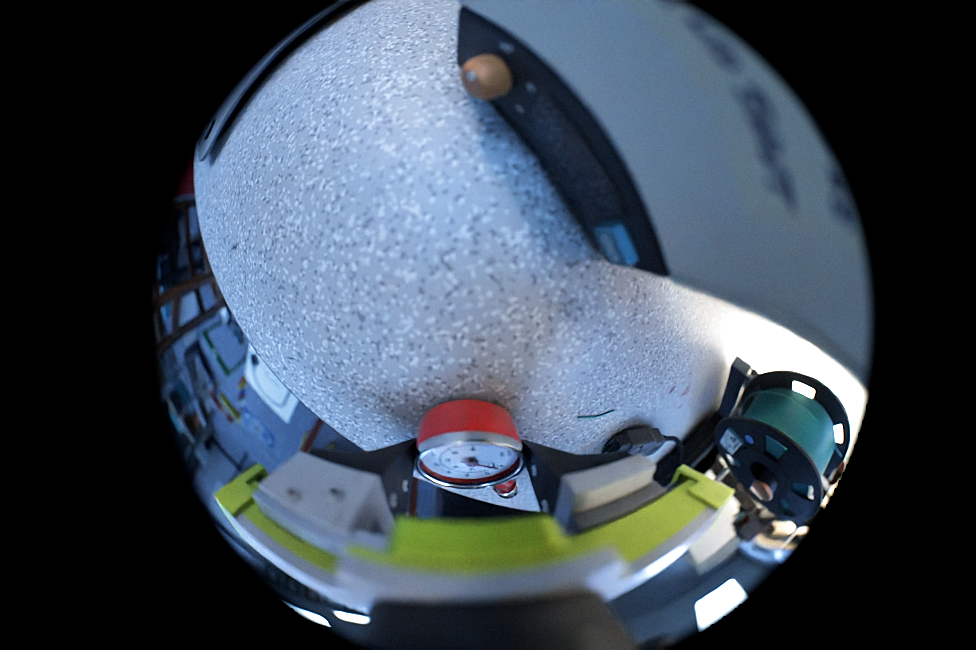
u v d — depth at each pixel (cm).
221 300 23.0
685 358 15.0
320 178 5.2
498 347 10.2
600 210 6.3
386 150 5.7
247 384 67.7
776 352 26.7
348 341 8.3
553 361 11.2
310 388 8.6
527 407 12.2
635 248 6.1
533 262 9.0
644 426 17.6
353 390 9.3
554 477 6.5
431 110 5.4
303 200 5.3
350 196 6.1
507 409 11.9
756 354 27.8
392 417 10.5
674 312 12.3
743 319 17.4
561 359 11.3
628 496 5.1
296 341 7.5
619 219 5.8
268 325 6.5
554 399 12.4
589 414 13.9
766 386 10.2
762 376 10.7
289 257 6.0
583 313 10.5
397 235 7.3
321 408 9.2
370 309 8.1
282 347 7.2
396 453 7.3
